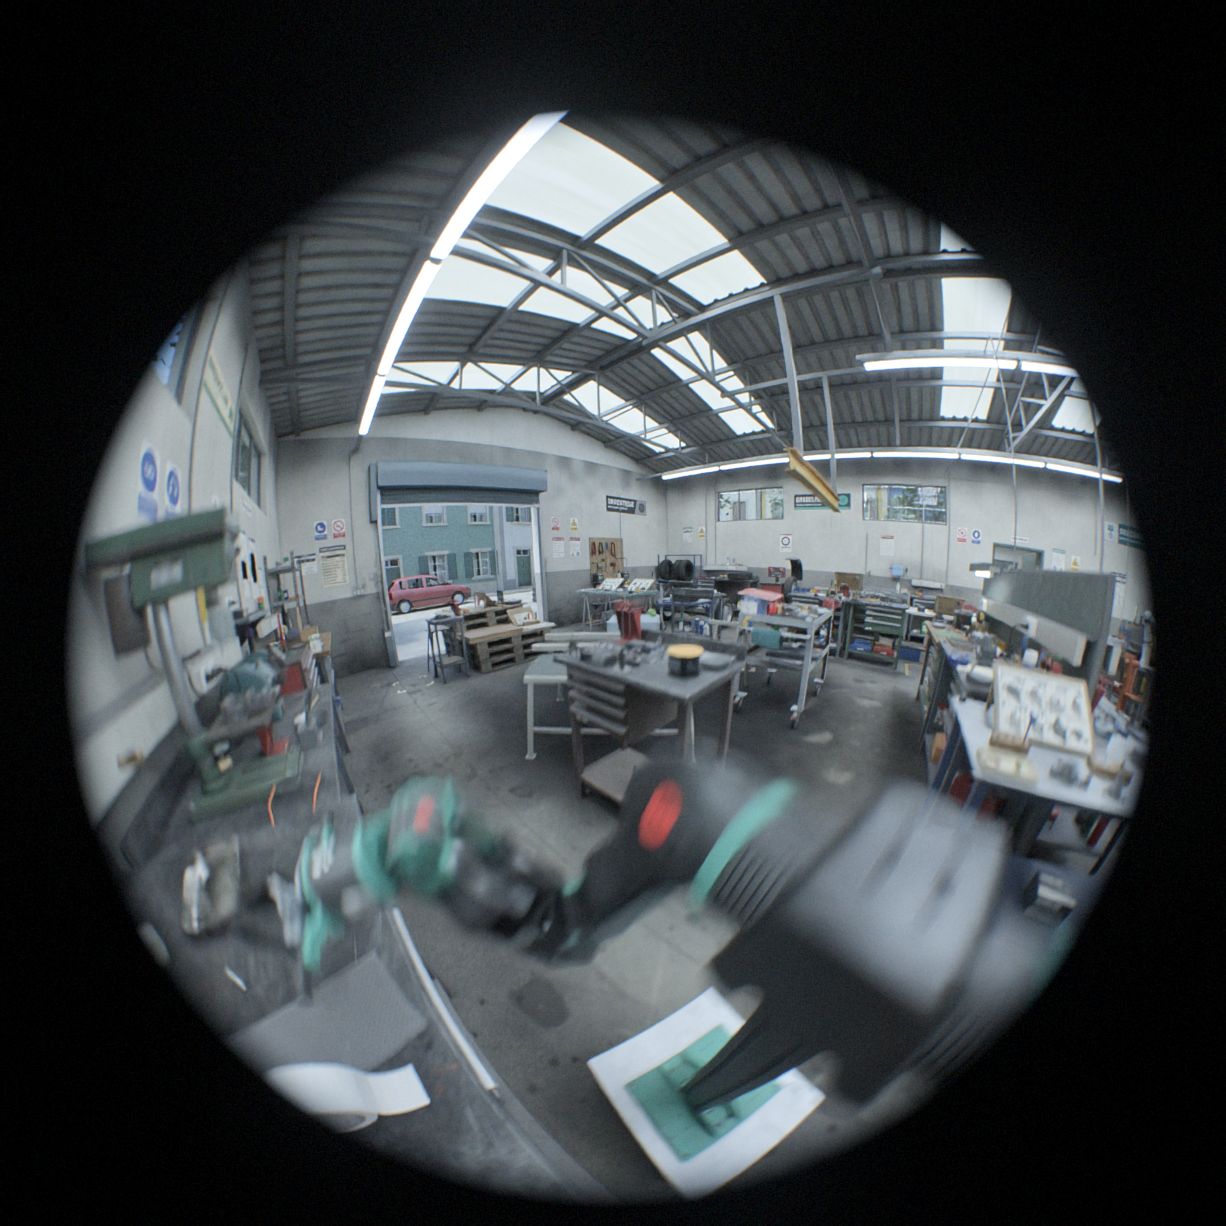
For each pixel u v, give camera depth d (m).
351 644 4.404
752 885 0.153
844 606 4.423
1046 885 0.476
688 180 0.863
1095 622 0.518
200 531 0.436
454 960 0.933
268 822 0.540
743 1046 0.184
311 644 2.053
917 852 0.110
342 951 0.287
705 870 0.176
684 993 0.830
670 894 0.241
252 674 0.892
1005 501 3.367
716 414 5.176
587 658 1.644
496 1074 0.471
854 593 4.323
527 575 19.834
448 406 4.524
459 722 2.962
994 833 0.928
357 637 4.457
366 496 4.118
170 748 0.552
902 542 5.156
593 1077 0.557
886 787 1.705
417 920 1.080
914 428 3.738
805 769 2.042
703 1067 0.233
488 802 1.904
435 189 0.705
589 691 1.605
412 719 3.011
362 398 3.059
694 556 8.323
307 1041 0.148
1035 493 2.838
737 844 0.172
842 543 6.087
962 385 2.246
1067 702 0.556
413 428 4.320
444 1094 0.150
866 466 5.247
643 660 1.548
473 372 3.623
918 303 1.555
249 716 0.637
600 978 0.909
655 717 1.635
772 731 2.584
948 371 2.240
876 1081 0.054
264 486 2.473
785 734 2.517
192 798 0.485
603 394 5.150
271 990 0.186
